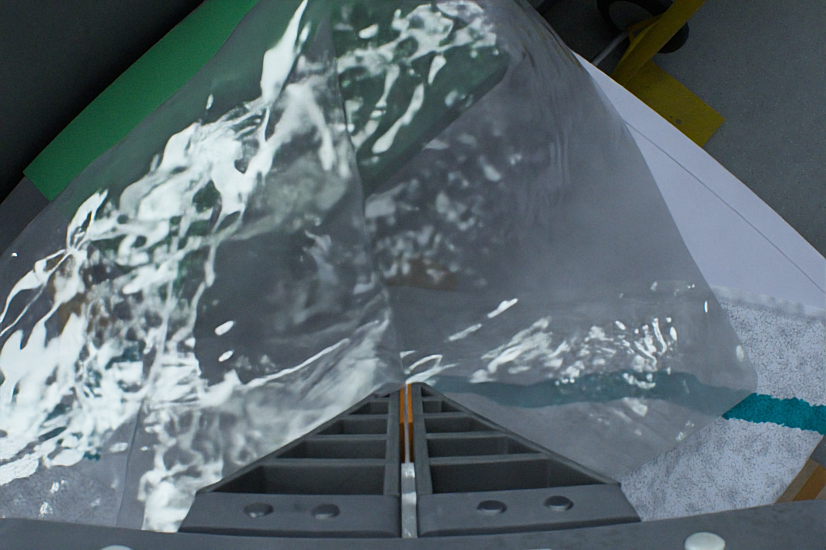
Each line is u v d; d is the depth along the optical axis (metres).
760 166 1.188
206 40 0.233
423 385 0.180
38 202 0.319
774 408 0.309
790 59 1.207
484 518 0.096
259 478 0.118
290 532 0.093
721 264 0.319
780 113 1.197
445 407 0.163
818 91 1.202
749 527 0.079
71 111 0.330
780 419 0.309
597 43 1.203
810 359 0.311
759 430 0.308
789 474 0.302
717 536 0.077
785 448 0.306
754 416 0.308
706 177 0.322
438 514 0.098
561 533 0.084
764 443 0.306
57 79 0.296
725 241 0.320
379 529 0.093
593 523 0.093
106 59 0.318
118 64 0.332
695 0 0.553
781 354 0.311
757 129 1.194
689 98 1.187
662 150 0.323
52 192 0.228
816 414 0.309
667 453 0.259
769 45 1.208
